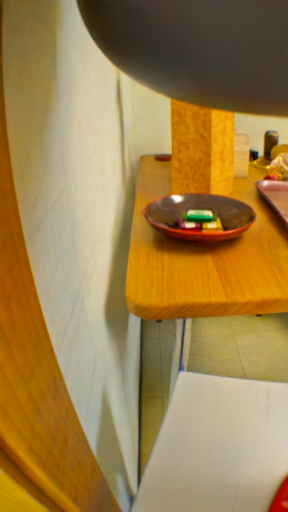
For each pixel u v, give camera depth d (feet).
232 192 2.192
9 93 0.360
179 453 0.732
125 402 1.747
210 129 1.741
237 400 0.883
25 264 0.361
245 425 0.796
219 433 0.781
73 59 0.689
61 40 0.566
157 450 0.744
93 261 1.008
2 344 0.283
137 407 2.783
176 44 0.242
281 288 1.139
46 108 0.524
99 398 0.957
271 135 3.096
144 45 0.259
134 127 3.485
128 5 0.222
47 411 0.383
